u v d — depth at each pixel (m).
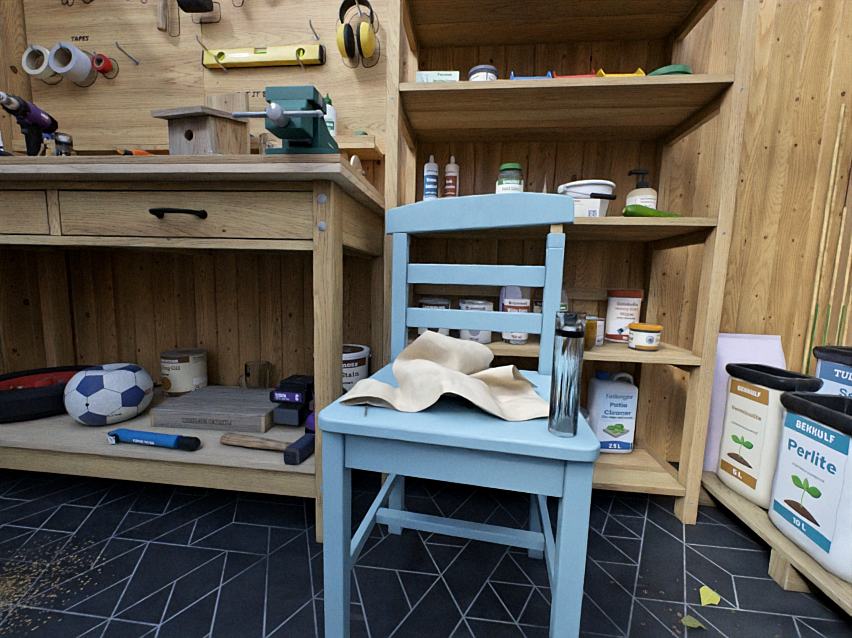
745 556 0.870
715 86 0.875
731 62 0.867
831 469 0.713
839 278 1.179
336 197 0.803
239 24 1.282
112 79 1.356
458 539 0.899
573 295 1.274
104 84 1.361
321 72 1.270
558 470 0.474
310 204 0.792
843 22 1.118
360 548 0.649
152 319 1.489
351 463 0.535
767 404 0.904
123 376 1.050
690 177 1.213
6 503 0.986
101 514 0.952
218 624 0.662
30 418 1.058
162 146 1.244
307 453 0.888
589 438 0.468
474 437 0.466
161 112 0.994
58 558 0.803
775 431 0.891
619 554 0.865
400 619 0.683
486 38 1.194
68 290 1.517
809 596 0.761
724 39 1.157
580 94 0.930
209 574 0.772
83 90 1.373
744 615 0.713
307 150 0.720
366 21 1.235
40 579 0.747
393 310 0.846
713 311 0.915
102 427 1.032
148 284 1.473
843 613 0.723
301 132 0.686
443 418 0.522
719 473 1.044
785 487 0.819
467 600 0.728
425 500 1.055
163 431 1.018
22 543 0.844
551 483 0.478
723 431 1.036
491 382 0.656
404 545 0.873
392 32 0.923
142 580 0.752
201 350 1.380
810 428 0.763
